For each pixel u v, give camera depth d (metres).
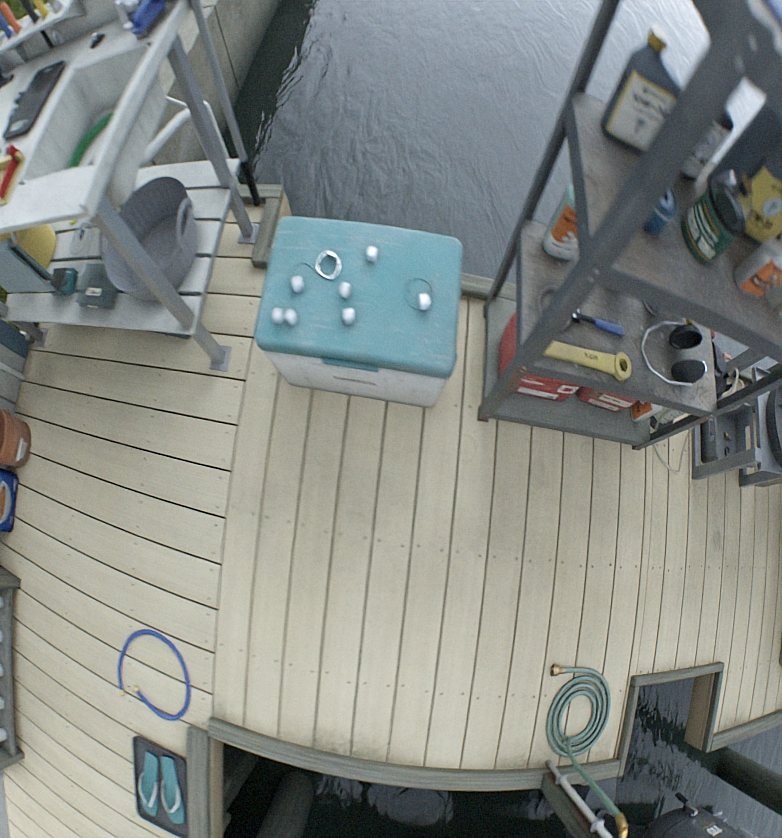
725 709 1.248
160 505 1.386
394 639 1.330
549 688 1.299
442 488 1.417
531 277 1.012
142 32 0.663
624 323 0.999
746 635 1.306
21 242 1.035
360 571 1.367
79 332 1.501
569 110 0.658
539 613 1.347
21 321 1.317
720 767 1.961
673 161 0.352
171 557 1.355
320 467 1.422
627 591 1.356
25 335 1.453
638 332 0.996
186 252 1.137
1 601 1.183
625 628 1.332
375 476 1.420
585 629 1.335
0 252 0.665
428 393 1.290
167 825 1.149
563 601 1.353
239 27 2.549
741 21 0.184
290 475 1.416
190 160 2.418
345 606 1.346
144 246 1.236
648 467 1.437
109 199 0.736
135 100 0.642
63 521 1.357
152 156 0.986
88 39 0.707
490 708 1.289
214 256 1.279
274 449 1.429
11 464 1.285
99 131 0.816
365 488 1.413
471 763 1.251
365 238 1.154
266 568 1.361
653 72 0.462
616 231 0.494
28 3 0.529
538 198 0.963
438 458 1.433
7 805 1.061
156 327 1.191
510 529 1.396
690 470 1.437
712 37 0.228
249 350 1.488
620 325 0.998
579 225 0.627
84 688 1.239
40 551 1.328
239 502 1.396
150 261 0.895
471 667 1.315
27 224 0.599
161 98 0.797
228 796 1.505
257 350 1.489
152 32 0.688
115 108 0.833
